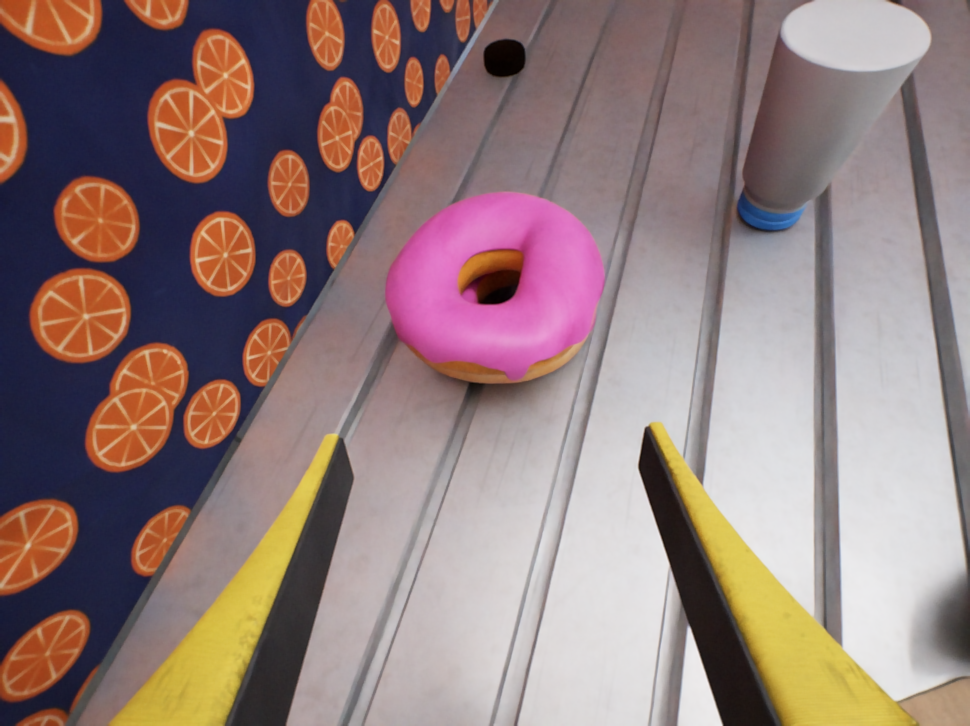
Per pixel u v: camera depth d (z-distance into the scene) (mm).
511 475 247
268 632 83
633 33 439
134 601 230
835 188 325
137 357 204
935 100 360
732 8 446
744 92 385
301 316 304
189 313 224
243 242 246
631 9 459
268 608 86
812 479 233
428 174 367
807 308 281
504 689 212
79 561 199
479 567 226
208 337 238
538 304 206
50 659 197
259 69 232
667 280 299
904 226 304
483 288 281
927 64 382
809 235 307
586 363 289
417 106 387
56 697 203
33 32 148
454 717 199
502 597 219
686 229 318
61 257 169
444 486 259
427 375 280
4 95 145
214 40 206
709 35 427
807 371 261
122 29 172
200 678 76
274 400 280
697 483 106
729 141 375
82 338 181
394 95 351
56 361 175
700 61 409
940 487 227
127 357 200
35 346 167
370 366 287
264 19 228
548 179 366
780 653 76
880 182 324
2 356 159
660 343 277
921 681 192
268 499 251
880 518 222
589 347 292
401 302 214
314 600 103
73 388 182
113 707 211
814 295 286
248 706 76
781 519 226
